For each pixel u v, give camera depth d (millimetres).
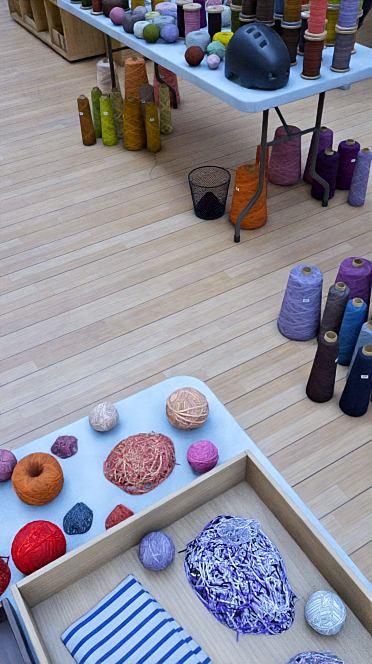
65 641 776
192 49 2274
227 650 768
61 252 2692
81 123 3379
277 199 2963
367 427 1920
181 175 3174
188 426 995
